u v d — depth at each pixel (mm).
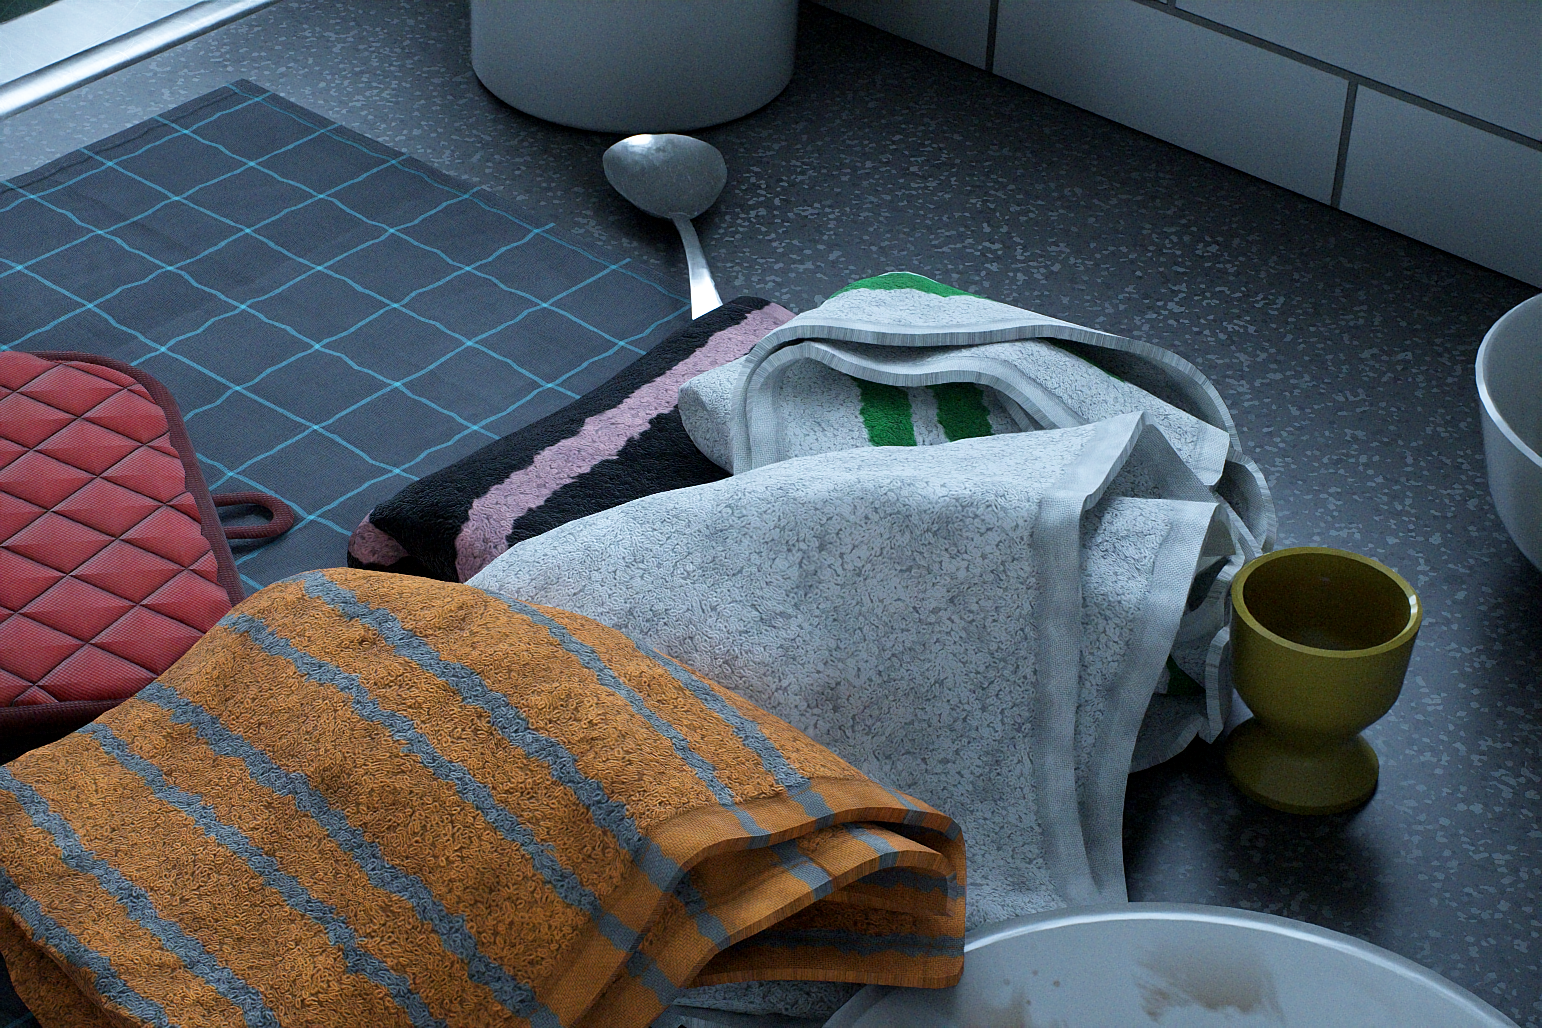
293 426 1032
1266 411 1065
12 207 1136
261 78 1227
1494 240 1139
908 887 809
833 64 1255
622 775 791
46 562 942
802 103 1227
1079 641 860
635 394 982
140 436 1005
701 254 1097
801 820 793
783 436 918
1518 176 1122
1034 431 938
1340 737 887
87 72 1219
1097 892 850
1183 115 1202
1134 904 834
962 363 932
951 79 1248
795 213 1159
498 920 785
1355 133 1157
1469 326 1114
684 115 1198
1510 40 1102
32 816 837
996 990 814
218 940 793
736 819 787
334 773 814
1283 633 914
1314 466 1040
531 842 790
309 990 781
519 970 782
